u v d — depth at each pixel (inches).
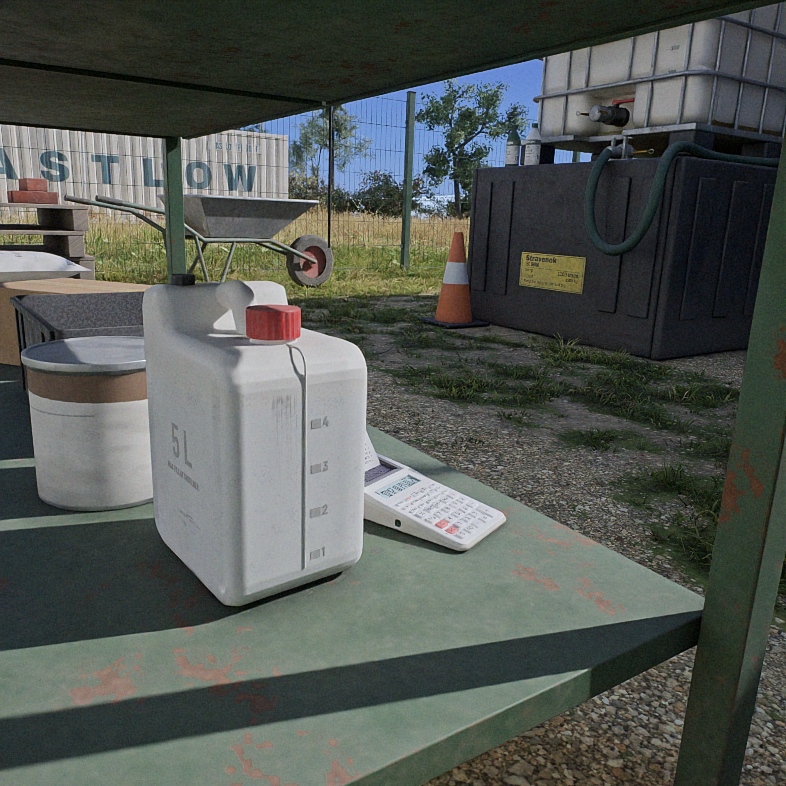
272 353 21.36
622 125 124.67
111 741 16.94
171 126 59.85
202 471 22.29
